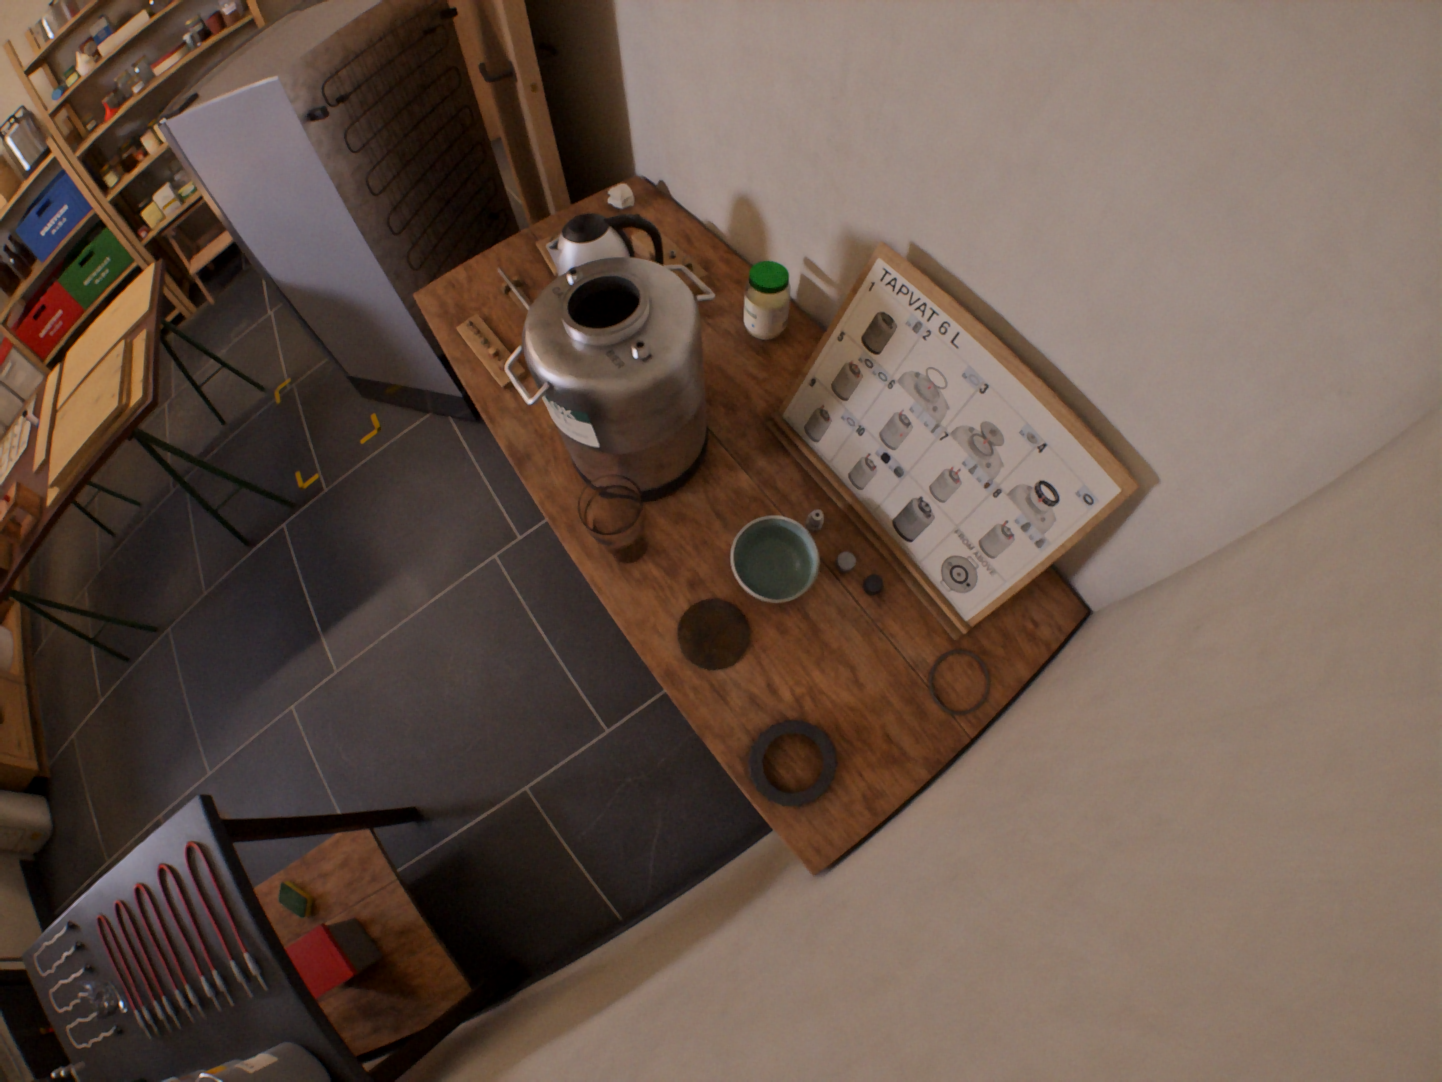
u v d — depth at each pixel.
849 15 0.510
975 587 0.751
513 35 0.775
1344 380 0.298
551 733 1.405
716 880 1.080
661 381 0.625
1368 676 0.171
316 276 1.178
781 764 0.725
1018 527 0.679
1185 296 0.418
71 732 1.246
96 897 0.461
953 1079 0.184
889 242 0.739
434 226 1.246
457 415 1.749
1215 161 0.308
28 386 1.394
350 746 1.363
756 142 0.819
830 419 0.842
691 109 0.887
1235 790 0.219
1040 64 0.386
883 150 0.632
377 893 1.026
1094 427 0.622
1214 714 0.301
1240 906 0.148
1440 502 0.170
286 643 1.473
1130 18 0.279
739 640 0.784
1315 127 0.205
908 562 0.808
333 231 1.009
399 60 0.875
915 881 0.468
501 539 1.614
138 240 1.573
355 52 0.733
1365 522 0.258
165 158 1.585
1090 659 0.640
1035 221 0.522
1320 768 0.165
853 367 0.784
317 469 1.712
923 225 0.666
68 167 0.995
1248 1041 0.082
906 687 0.763
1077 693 0.581
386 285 1.172
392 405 1.806
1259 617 0.337
